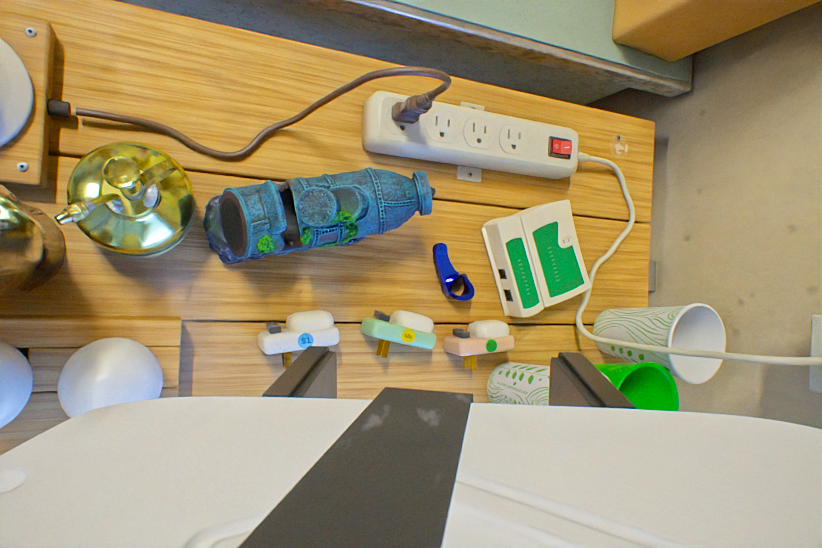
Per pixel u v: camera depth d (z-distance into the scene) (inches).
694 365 20.81
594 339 21.19
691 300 24.74
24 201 14.88
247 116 17.34
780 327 21.08
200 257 16.75
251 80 17.39
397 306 19.49
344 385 18.67
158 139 16.27
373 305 19.11
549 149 20.66
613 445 2.04
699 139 24.81
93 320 14.48
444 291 20.04
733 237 23.05
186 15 21.32
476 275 20.86
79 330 14.33
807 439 2.15
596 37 22.32
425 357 19.96
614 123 23.78
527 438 2.10
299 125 18.03
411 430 1.99
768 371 21.41
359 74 18.90
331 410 2.40
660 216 26.57
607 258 23.32
